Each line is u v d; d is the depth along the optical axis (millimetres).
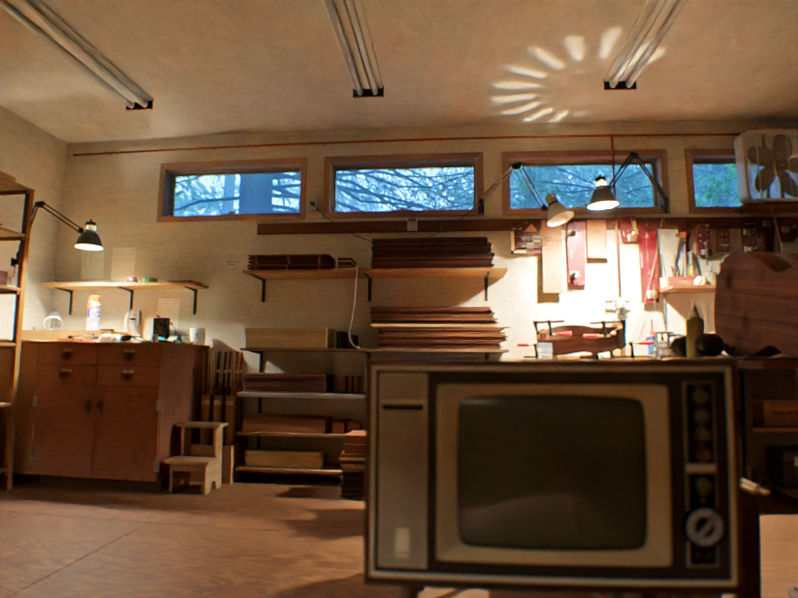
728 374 971
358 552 2191
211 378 3544
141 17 2556
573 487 998
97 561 2007
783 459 2881
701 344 1871
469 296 3660
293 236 3827
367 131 3865
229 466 3381
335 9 2437
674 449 973
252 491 3181
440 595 1785
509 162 3803
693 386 979
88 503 2811
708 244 3495
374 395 1037
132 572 1918
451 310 3382
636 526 982
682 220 3548
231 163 3921
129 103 3334
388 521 1012
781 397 3200
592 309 3571
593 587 953
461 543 1006
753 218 3498
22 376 3223
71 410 3164
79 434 3142
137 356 3162
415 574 991
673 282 3408
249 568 1997
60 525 2421
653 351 3244
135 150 4029
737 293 1942
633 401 1010
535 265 3641
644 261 3534
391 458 1025
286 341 3486
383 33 2715
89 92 3295
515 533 1003
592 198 3158
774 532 2366
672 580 946
